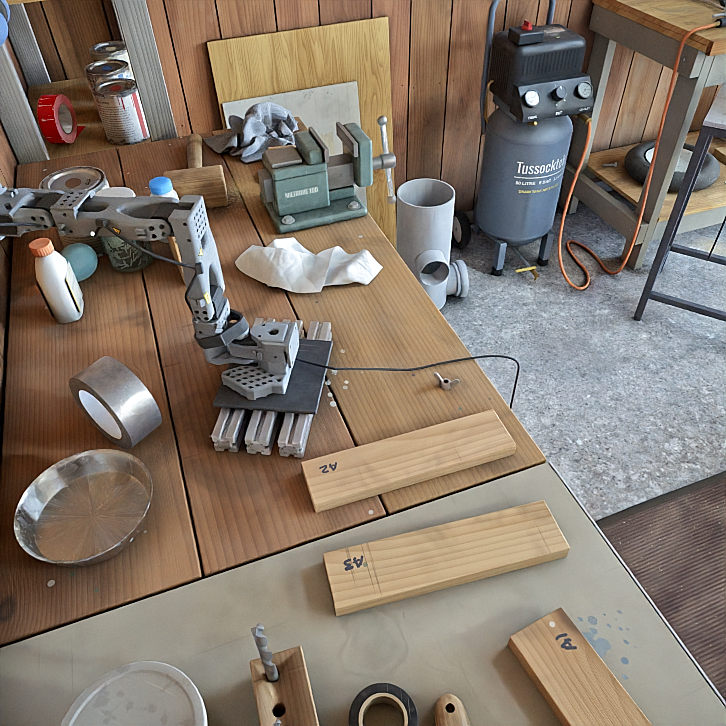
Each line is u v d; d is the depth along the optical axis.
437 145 2.557
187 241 0.695
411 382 0.890
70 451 0.816
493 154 2.310
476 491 0.757
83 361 0.937
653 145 2.728
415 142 2.513
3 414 0.882
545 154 2.233
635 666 0.610
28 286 1.073
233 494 0.763
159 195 1.101
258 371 0.835
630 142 2.904
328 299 1.028
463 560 0.673
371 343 0.950
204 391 0.887
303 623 0.648
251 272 1.070
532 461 0.787
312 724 0.548
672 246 2.493
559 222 2.878
